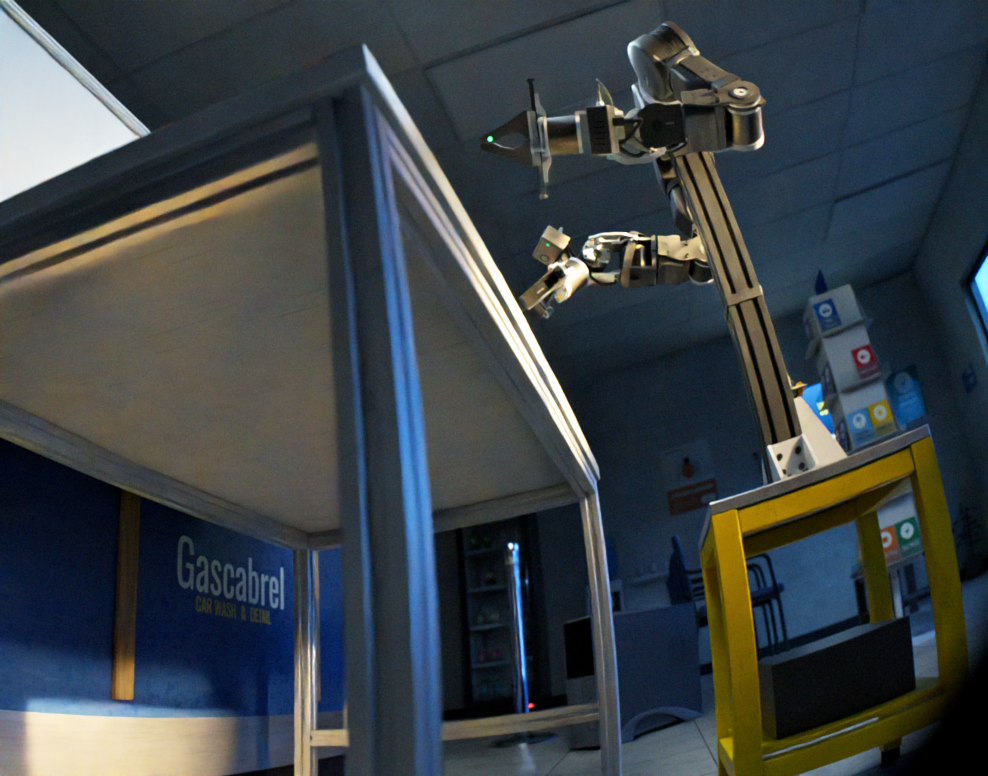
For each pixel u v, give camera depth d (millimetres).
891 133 3521
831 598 4164
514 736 2576
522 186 4132
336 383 476
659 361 6083
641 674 2045
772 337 904
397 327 483
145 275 836
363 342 492
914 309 4767
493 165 3988
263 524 1722
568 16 3106
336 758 2091
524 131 1072
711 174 1076
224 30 3261
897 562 1779
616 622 2130
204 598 1732
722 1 2928
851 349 2277
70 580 1369
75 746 1198
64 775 1142
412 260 729
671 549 5210
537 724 1318
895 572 1821
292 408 1150
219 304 887
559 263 1188
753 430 5282
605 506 5726
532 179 4078
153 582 1588
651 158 1011
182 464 1386
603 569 1429
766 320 921
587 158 3912
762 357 901
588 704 1282
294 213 741
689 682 2084
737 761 549
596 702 1275
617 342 5790
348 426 456
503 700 4761
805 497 666
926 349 4547
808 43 3054
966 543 3410
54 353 1002
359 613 390
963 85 3076
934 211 4177
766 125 3591
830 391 2288
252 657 1826
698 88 967
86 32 3267
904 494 1883
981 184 3319
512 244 4612
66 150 1577
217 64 3434
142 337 958
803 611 4262
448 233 738
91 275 837
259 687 1806
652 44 1052
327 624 2257
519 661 2765
